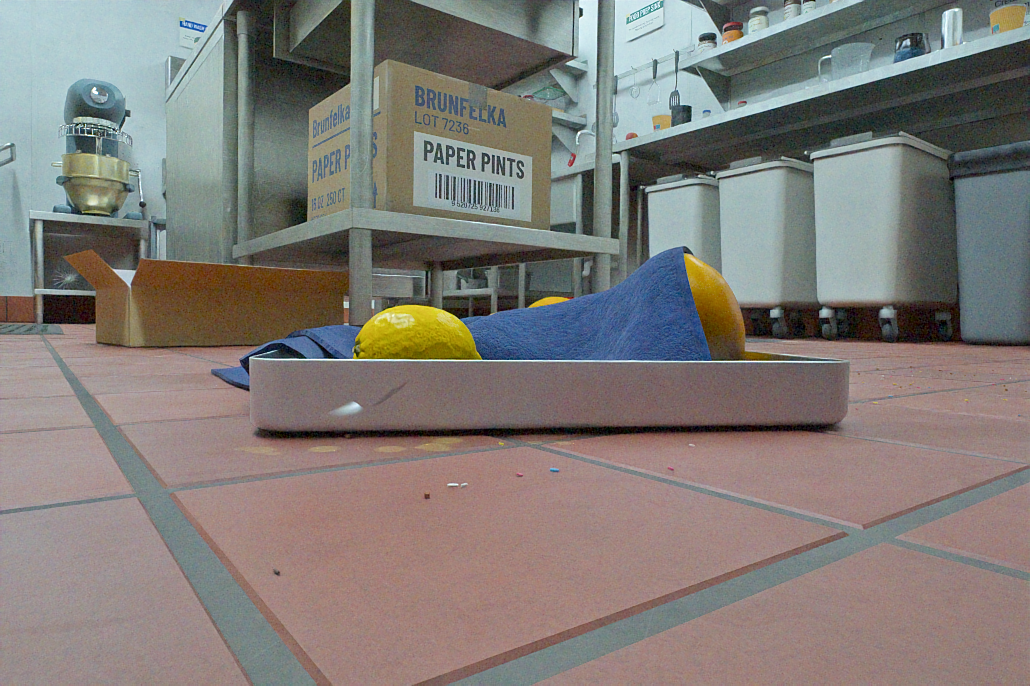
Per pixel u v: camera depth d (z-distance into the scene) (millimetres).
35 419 360
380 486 228
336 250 1848
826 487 237
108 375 621
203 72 2004
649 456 287
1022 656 117
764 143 3104
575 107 4528
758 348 1550
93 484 226
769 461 280
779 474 256
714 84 3456
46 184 3803
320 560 158
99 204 3518
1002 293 2050
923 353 1404
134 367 719
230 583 146
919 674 111
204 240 2000
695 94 3717
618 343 445
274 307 1312
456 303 5487
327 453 282
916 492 232
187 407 416
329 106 1458
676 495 222
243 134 1769
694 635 123
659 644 120
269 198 1892
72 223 3383
